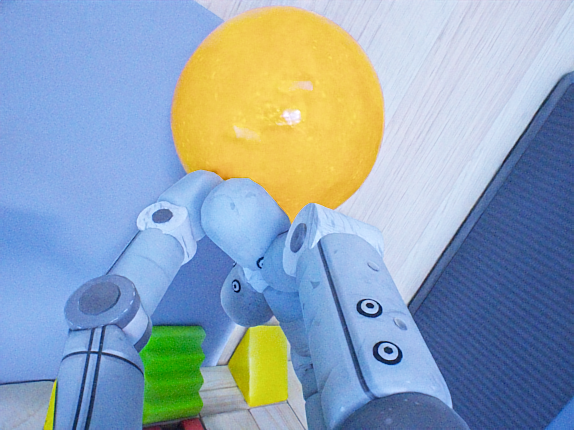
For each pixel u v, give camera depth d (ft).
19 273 0.580
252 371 0.882
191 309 0.796
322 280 0.217
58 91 0.494
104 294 0.303
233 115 0.402
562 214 1.025
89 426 0.234
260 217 0.305
